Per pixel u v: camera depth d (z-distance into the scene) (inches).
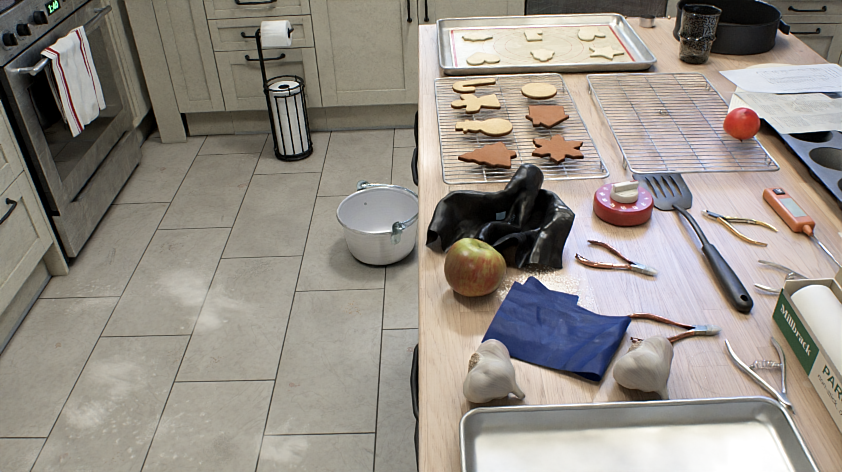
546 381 29.46
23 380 79.55
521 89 52.16
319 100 123.84
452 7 114.67
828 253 35.30
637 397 28.51
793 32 120.32
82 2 98.96
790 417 26.06
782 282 34.15
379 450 70.12
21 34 82.59
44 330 86.69
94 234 104.32
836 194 38.15
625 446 26.47
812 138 45.61
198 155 124.13
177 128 126.72
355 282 92.60
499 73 56.90
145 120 130.94
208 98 123.70
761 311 32.47
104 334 85.75
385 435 71.66
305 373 79.27
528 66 56.15
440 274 35.73
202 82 121.91
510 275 35.46
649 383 27.72
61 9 93.01
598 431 27.12
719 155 43.41
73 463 69.70
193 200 111.33
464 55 60.47
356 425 72.85
